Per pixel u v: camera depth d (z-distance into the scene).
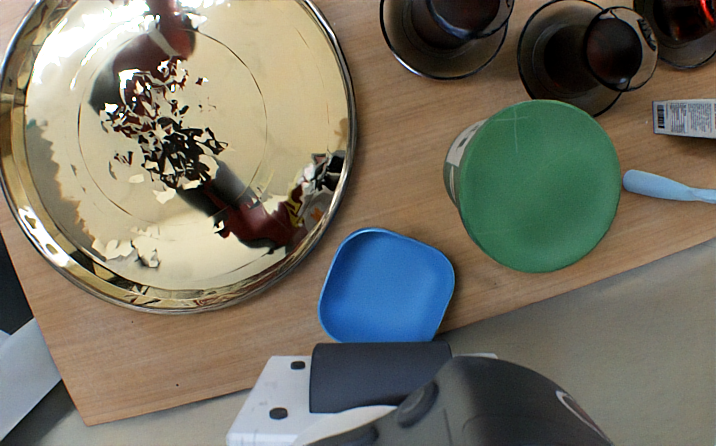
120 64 0.410
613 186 0.338
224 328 0.460
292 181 0.437
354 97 0.404
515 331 0.447
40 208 0.428
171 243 0.441
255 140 0.429
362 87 0.428
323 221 0.430
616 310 0.423
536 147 0.331
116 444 0.439
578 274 0.469
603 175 0.338
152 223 0.436
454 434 0.091
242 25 0.411
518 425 0.085
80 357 0.458
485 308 0.470
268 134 0.429
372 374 0.170
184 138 0.425
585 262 0.468
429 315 0.443
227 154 0.430
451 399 0.104
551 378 0.361
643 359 0.343
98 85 0.412
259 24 0.411
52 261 0.414
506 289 0.468
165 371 0.464
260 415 0.166
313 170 0.436
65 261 0.428
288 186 0.437
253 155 0.431
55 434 0.485
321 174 0.437
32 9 0.374
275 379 0.195
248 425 0.159
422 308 0.452
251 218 0.441
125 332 0.455
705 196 0.334
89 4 0.399
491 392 0.100
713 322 0.351
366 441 0.113
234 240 0.443
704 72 0.440
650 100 0.443
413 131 0.437
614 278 0.482
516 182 0.335
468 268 0.462
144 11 0.403
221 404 0.469
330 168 0.437
